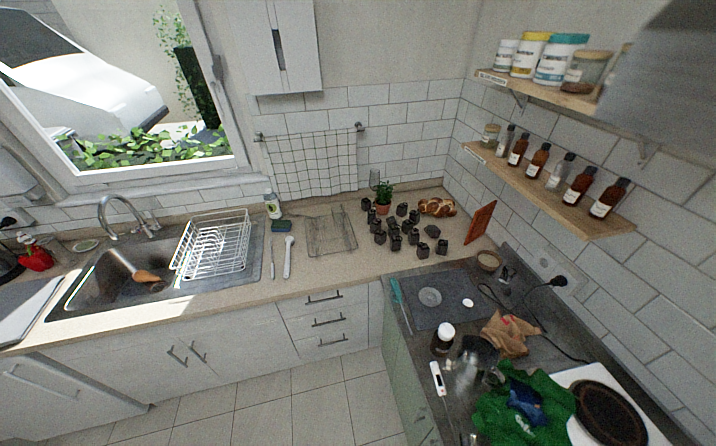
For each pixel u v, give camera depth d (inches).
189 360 48.59
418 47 43.92
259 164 50.63
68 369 42.43
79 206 47.66
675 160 22.78
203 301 39.86
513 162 35.45
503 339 33.04
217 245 46.09
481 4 41.93
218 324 43.51
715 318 22.02
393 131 52.60
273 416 57.85
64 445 54.56
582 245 32.23
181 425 56.88
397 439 54.40
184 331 42.58
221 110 41.79
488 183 47.42
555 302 36.85
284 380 63.41
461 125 52.47
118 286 49.90
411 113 51.03
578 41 24.83
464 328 35.82
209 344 46.72
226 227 52.23
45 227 48.69
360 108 48.14
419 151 57.09
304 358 59.37
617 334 29.96
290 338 52.06
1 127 38.76
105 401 49.73
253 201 55.48
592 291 32.00
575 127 30.65
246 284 42.16
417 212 51.81
